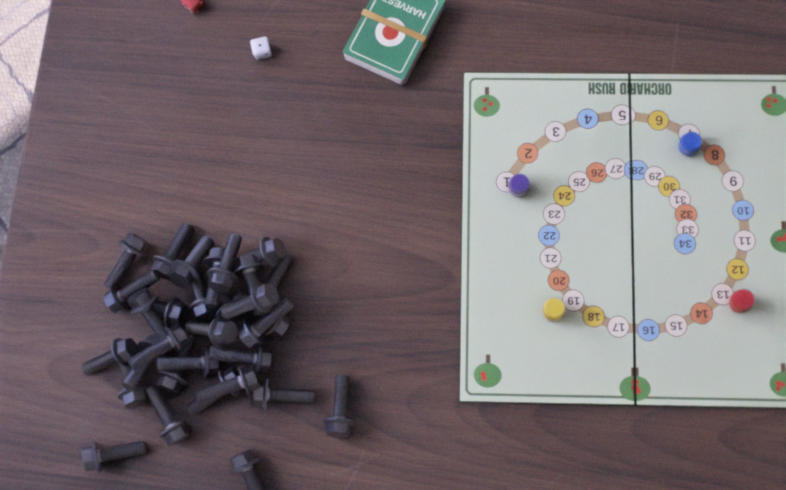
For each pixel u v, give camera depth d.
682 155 1.060
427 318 1.042
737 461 1.004
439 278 1.049
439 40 1.098
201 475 1.022
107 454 1.012
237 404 1.033
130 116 1.095
